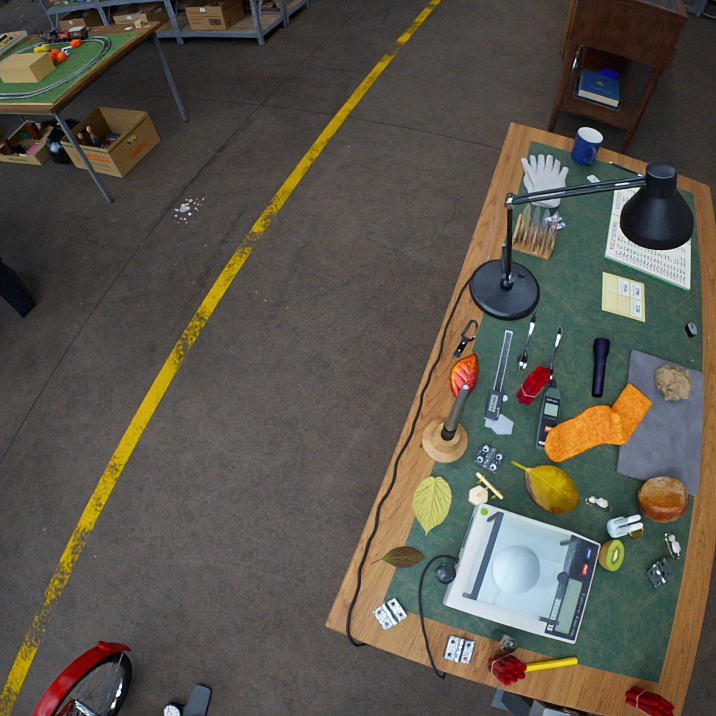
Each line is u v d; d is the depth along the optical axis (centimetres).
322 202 225.3
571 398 90.4
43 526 153.4
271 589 142.7
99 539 151.3
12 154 281.5
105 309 201.8
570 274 105.2
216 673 129.1
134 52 343.6
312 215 221.3
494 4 350.0
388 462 162.3
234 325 193.0
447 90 272.7
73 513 156.1
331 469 162.1
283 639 134.6
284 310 195.2
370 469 161.5
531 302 99.7
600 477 82.2
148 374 183.9
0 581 142.1
